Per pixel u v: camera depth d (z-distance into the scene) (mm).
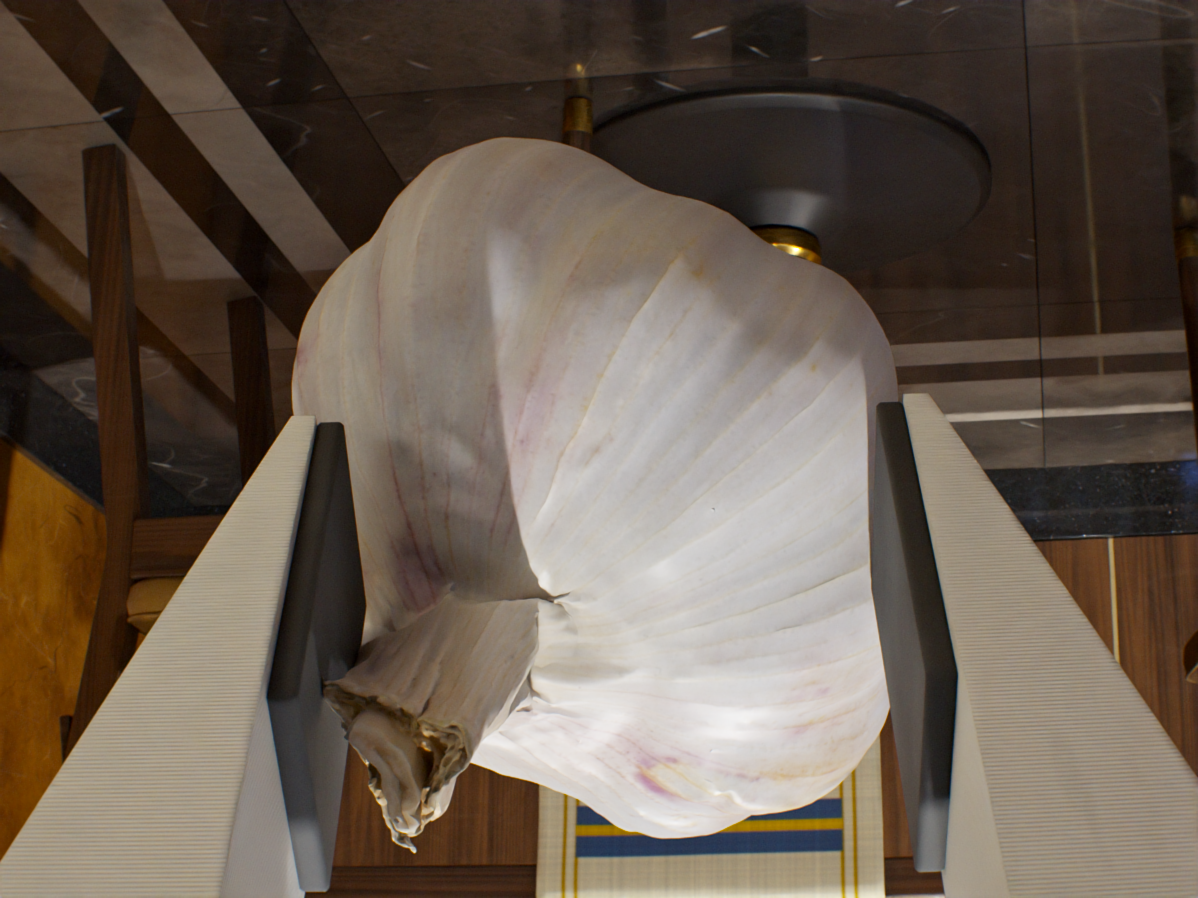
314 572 153
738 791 184
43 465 2757
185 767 134
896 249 2308
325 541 157
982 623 143
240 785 132
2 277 2449
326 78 2010
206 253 2386
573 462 171
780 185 2136
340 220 2304
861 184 2141
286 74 2002
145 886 125
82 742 136
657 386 171
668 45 1948
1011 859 124
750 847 1561
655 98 2043
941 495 156
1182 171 2165
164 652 144
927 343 2614
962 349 2631
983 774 131
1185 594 2954
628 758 183
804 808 1563
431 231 179
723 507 171
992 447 2967
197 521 1984
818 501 174
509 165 183
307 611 149
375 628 178
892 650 162
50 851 128
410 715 152
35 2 1875
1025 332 2576
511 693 163
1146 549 2983
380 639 170
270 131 2111
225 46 1952
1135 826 126
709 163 2109
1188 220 2274
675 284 174
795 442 172
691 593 172
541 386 171
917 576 149
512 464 172
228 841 128
